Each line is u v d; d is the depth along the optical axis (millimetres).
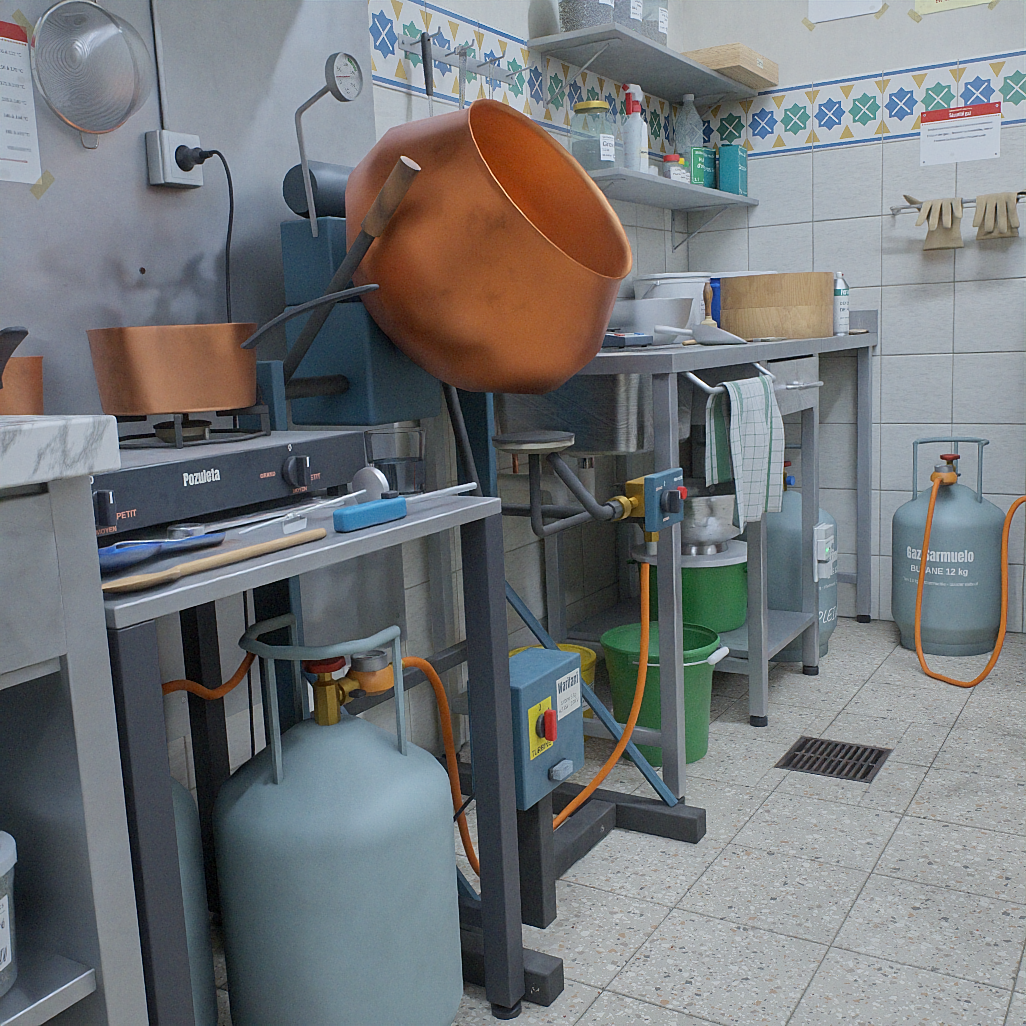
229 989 1378
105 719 912
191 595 986
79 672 889
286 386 1676
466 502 1401
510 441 1696
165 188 1736
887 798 2158
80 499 882
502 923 1491
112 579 1028
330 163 2064
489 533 1408
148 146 1697
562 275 1571
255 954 1299
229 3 1833
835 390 3379
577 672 1654
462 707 2385
